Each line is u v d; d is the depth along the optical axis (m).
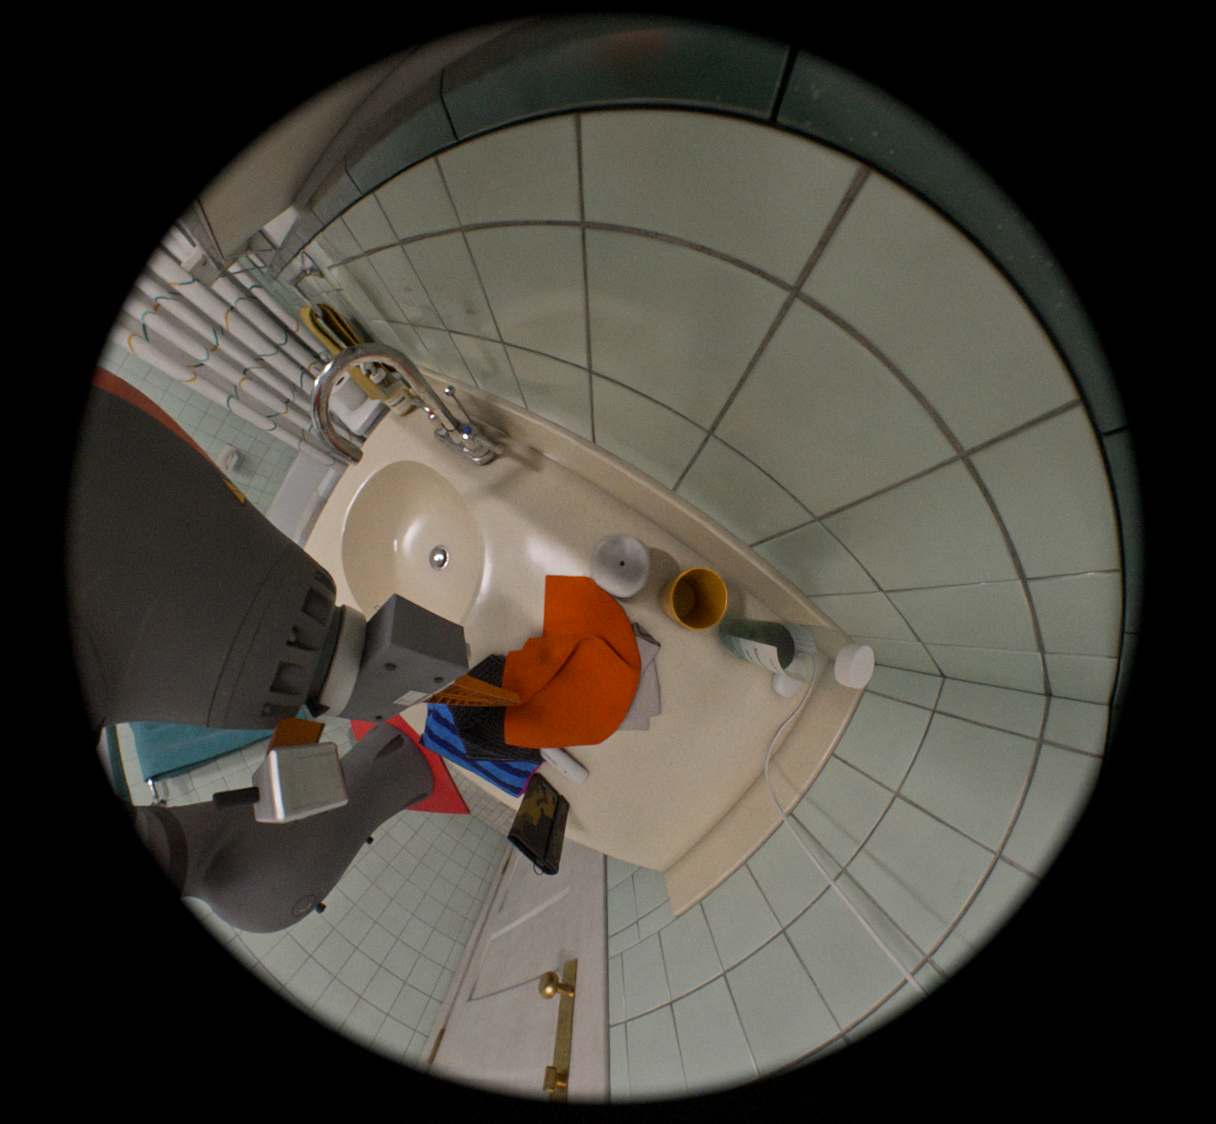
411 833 0.593
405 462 0.391
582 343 0.143
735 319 0.076
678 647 0.327
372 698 0.104
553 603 0.335
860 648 0.117
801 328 0.061
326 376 0.120
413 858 0.486
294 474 0.922
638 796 0.283
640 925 0.168
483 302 0.134
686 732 0.304
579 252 0.076
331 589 0.084
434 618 0.125
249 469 0.625
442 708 0.274
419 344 0.242
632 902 0.222
